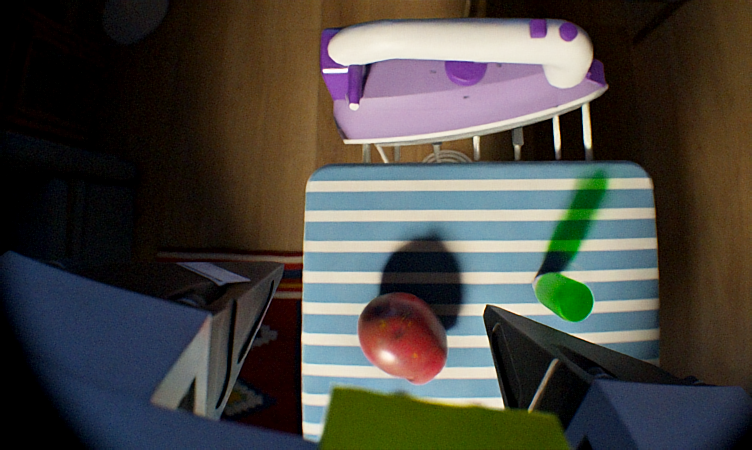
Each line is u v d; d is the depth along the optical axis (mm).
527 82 345
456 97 347
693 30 1333
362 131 372
